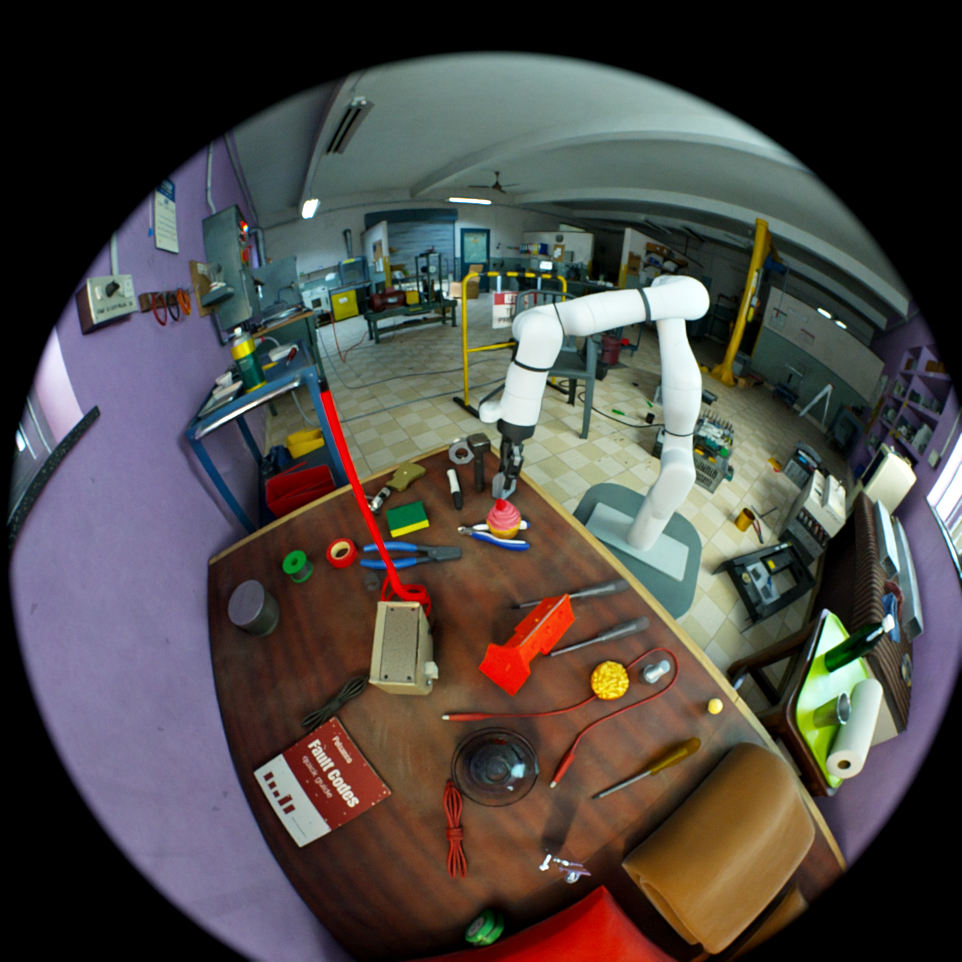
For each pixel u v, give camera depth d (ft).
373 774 1.070
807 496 3.650
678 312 1.196
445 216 14.290
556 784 1.092
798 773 1.661
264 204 5.876
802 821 0.427
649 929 0.395
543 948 0.336
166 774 0.436
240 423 3.171
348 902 0.559
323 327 15.803
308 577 1.769
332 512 2.131
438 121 2.991
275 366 2.302
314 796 0.938
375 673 1.087
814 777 0.736
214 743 0.913
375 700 1.335
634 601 1.714
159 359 1.210
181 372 1.705
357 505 2.176
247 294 3.011
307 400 7.282
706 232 10.504
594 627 1.616
